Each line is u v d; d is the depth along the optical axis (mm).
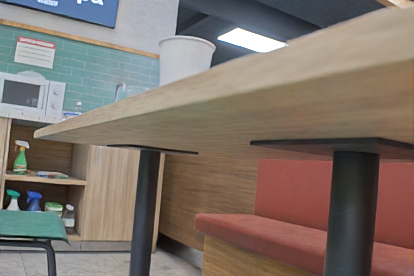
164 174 3142
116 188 2616
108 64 3221
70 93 3048
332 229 557
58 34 2992
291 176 1764
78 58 3088
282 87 227
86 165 2566
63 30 3033
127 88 3306
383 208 1329
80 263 2276
